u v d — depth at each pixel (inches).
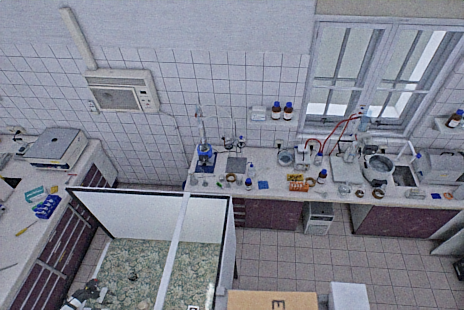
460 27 80.26
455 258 125.32
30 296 92.10
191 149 126.24
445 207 104.59
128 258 91.03
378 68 91.93
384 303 113.11
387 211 110.93
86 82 94.69
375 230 124.30
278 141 116.87
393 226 120.30
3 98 109.62
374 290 116.32
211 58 90.14
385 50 87.01
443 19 75.41
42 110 113.30
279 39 84.07
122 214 81.89
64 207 105.00
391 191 106.67
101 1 78.88
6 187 102.99
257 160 116.63
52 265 101.26
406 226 119.54
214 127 114.40
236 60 90.12
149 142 124.40
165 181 148.13
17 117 117.45
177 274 87.77
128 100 99.30
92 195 74.23
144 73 93.25
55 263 103.23
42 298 97.35
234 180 108.67
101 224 87.54
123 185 150.80
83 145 118.65
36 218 98.51
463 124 97.03
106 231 90.50
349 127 113.16
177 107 107.32
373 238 131.43
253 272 120.92
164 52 89.60
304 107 106.68
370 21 78.31
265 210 116.77
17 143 122.50
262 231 133.53
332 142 116.71
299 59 88.39
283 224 125.64
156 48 88.82
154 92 99.81
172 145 124.96
